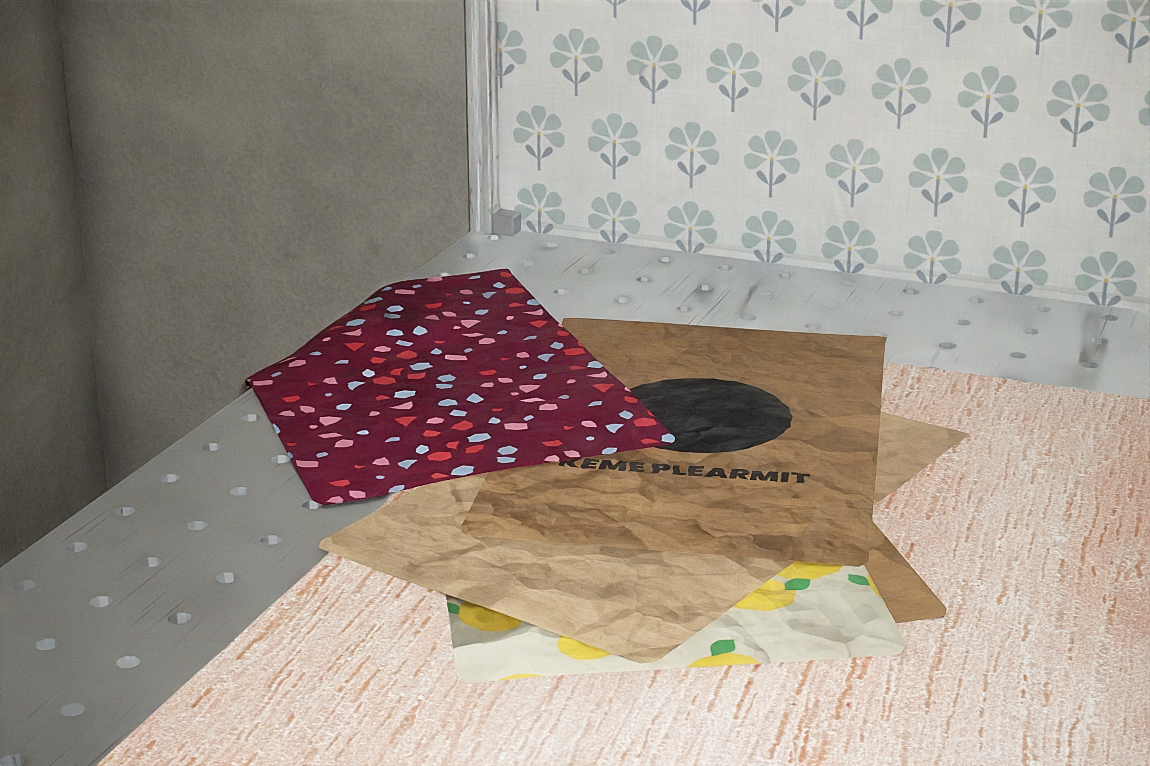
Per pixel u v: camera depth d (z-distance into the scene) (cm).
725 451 130.1
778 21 157.2
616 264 164.6
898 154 157.5
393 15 174.7
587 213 169.5
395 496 125.2
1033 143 153.2
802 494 124.3
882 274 161.7
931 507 123.7
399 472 127.9
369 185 181.8
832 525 120.4
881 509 123.5
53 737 100.6
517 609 111.3
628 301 157.4
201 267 191.8
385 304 155.4
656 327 151.1
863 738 100.2
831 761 98.4
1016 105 152.6
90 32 186.5
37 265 189.4
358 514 123.2
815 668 106.3
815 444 131.2
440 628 110.2
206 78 183.8
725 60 160.0
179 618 112.2
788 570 115.8
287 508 123.9
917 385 141.2
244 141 184.8
